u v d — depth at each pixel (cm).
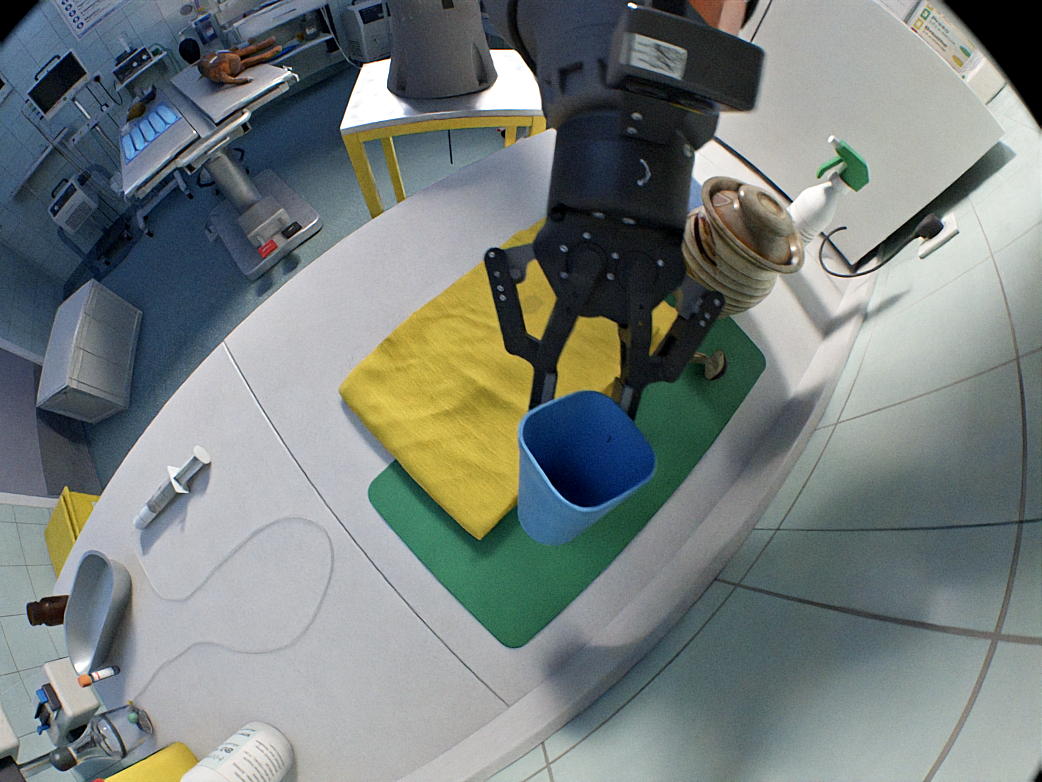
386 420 32.9
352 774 28.0
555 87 11.4
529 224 39.3
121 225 137.4
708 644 20.1
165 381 129.5
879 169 23.0
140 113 59.6
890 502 13.7
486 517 31.6
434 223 39.2
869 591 11.5
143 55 55.6
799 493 24.0
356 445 34.3
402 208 39.7
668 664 21.6
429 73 43.9
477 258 38.2
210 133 56.3
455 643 31.2
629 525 33.1
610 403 19.5
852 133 22.7
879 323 26.6
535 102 49.0
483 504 31.8
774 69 24.4
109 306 110.1
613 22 7.7
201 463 32.5
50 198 80.3
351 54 163.4
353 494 33.5
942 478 10.2
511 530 33.0
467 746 27.5
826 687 9.9
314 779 27.6
